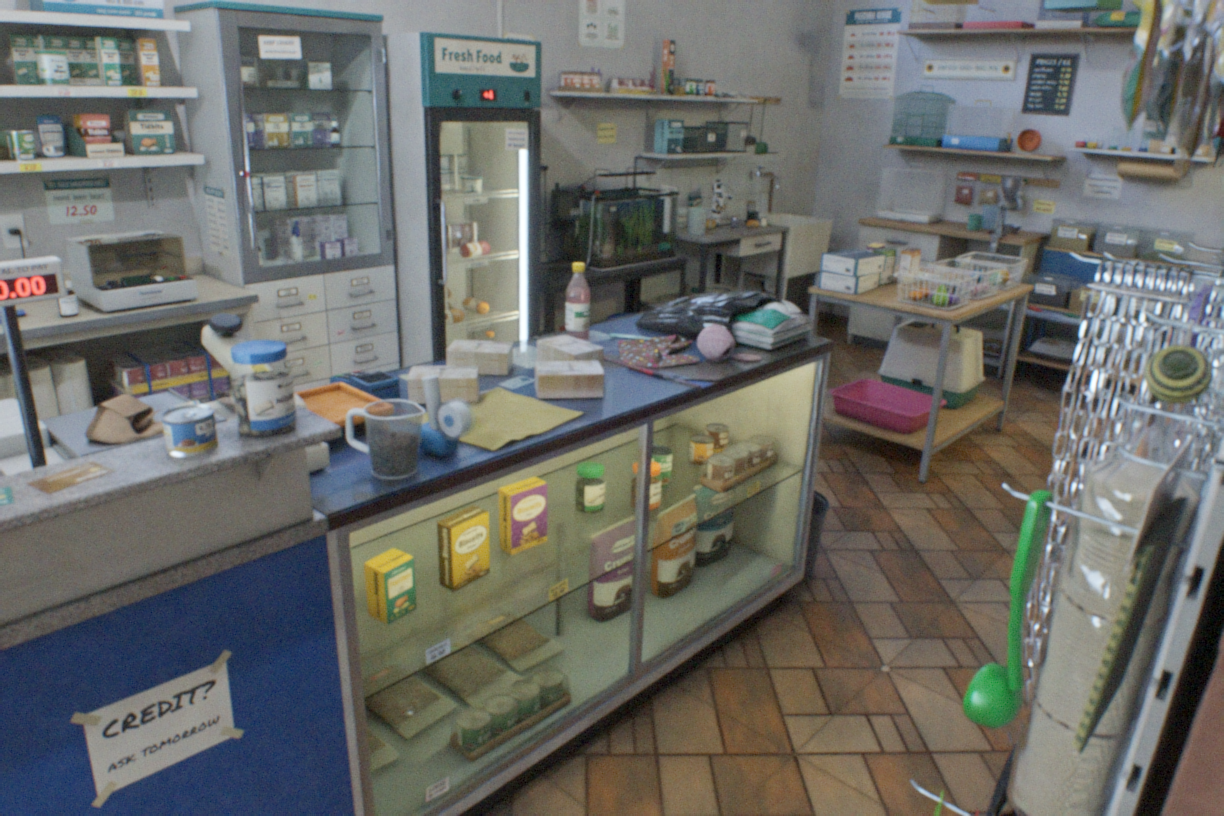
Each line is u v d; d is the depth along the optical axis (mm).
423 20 3728
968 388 4254
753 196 5889
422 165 3326
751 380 2287
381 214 3421
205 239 3228
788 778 2119
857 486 3779
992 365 5421
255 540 1318
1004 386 4409
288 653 1423
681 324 2521
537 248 3808
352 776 1597
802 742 2243
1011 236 5182
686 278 5569
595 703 2134
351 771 1592
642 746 2213
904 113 5619
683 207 5363
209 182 3092
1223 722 550
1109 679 701
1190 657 760
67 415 1502
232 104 2887
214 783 1378
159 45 2989
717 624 2492
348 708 1549
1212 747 558
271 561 1356
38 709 1143
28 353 2912
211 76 2895
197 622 1288
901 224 5540
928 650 2643
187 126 3130
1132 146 4979
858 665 2563
